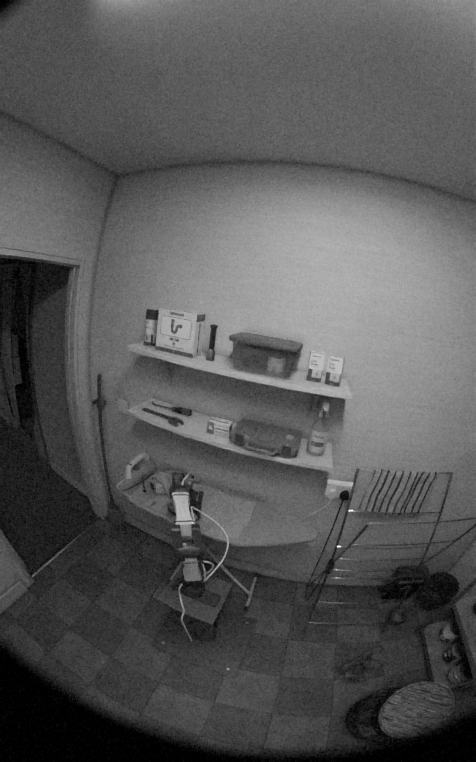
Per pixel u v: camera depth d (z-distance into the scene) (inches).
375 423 43.60
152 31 10.31
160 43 12.52
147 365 48.87
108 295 49.32
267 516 41.84
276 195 43.06
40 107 14.71
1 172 16.77
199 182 44.75
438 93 16.83
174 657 15.92
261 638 27.55
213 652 20.54
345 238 42.11
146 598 30.86
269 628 31.07
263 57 16.83
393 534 44.62
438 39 9.32
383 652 21.28
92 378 51.83
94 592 24.65
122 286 48.58
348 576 47.08
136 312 48.41
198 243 45.56
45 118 17.90
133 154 38.08
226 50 15.46
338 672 16.85
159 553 48.09
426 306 41.06
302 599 41.85
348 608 38.29
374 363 42.95
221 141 35.90
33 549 24.38
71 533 39.14
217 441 38.87
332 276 42.88
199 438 38.90
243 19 10.99
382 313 42.21
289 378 39.02
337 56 15.67
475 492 41.41
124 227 47.73
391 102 21.19
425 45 10.76
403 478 40.41
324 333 43.72
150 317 41.76
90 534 43.02
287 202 42.91
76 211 38.81
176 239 46.12
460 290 39.91
